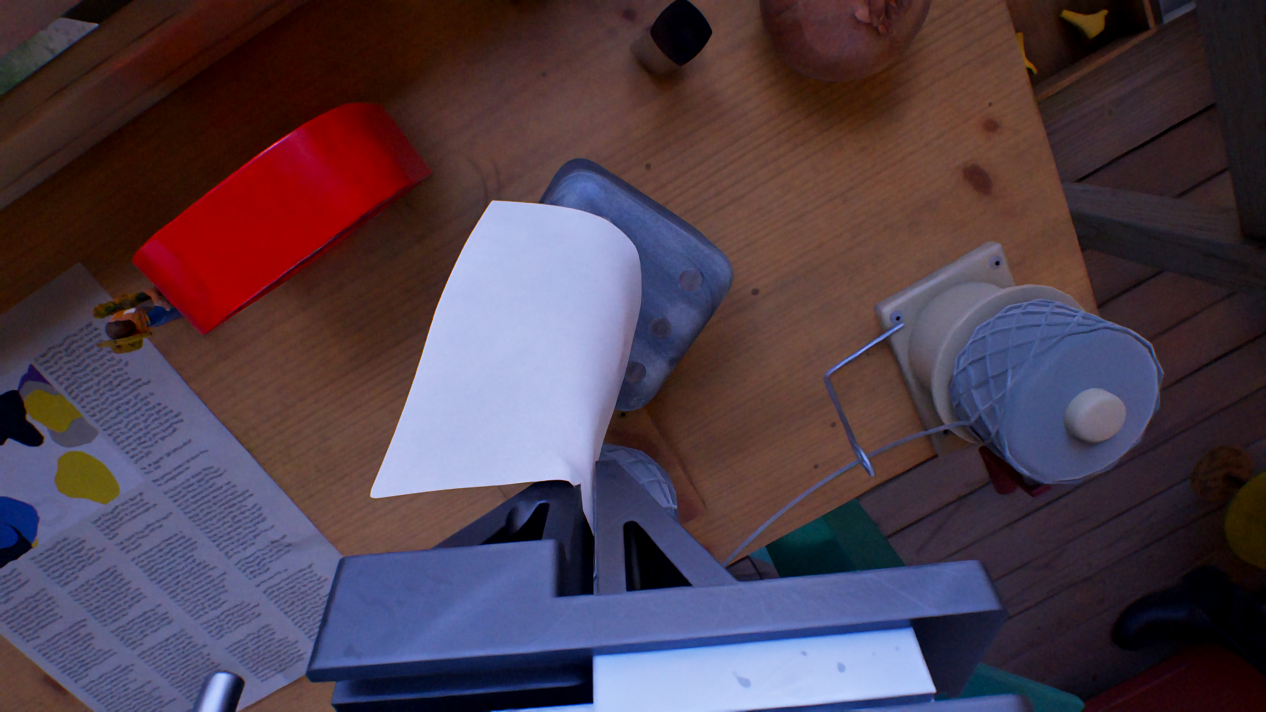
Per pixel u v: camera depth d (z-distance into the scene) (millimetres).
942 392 359
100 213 341
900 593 85
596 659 84
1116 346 299
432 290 373
